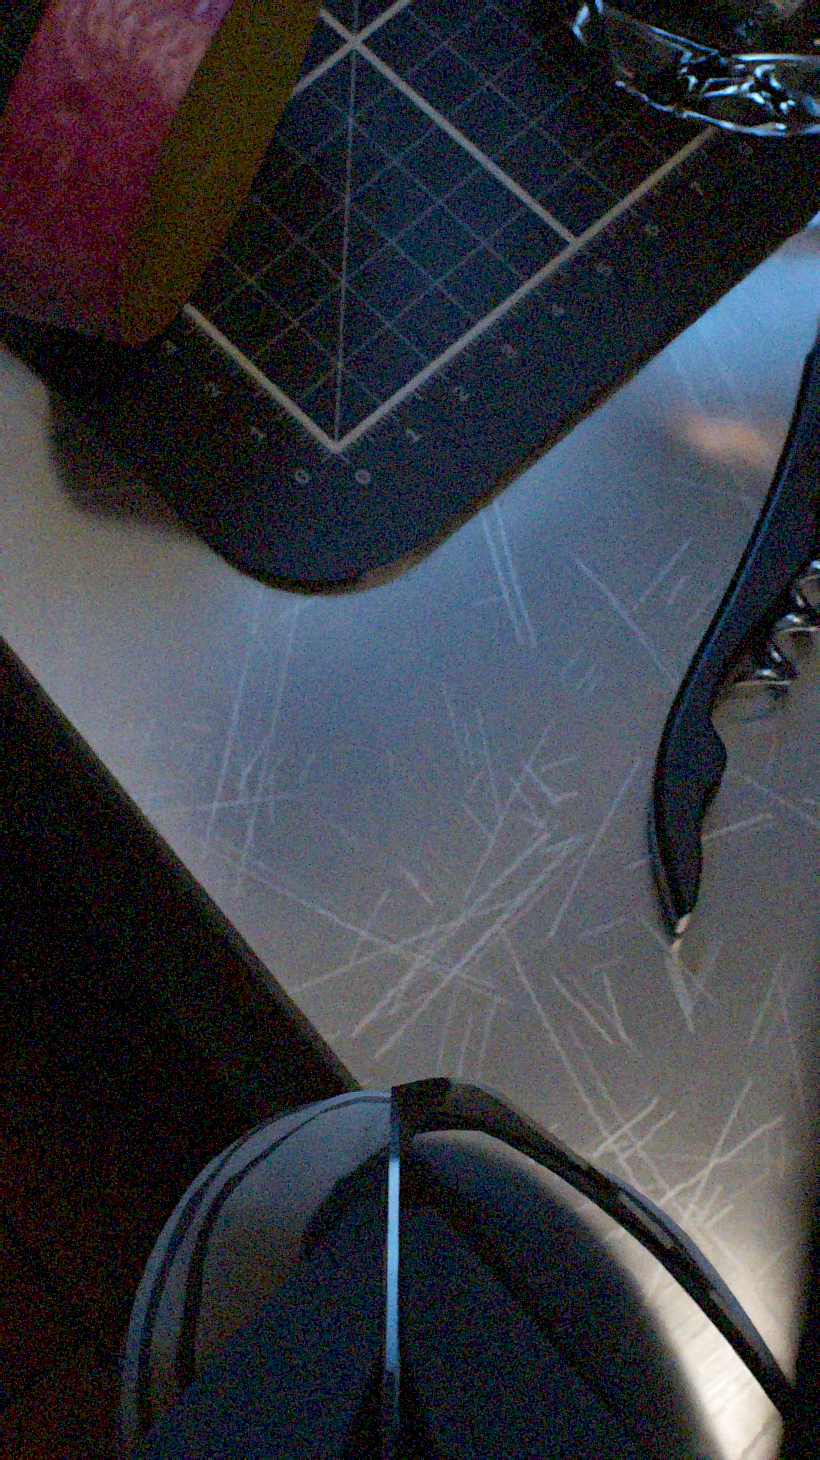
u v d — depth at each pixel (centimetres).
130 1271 122.9
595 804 36.1
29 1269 123.0
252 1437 9.9
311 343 38.3
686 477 37.7
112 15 32.5
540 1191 34.3
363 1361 10.6
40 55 32.5
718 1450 33.2
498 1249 34.1
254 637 37.1
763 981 35.2
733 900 35.6
